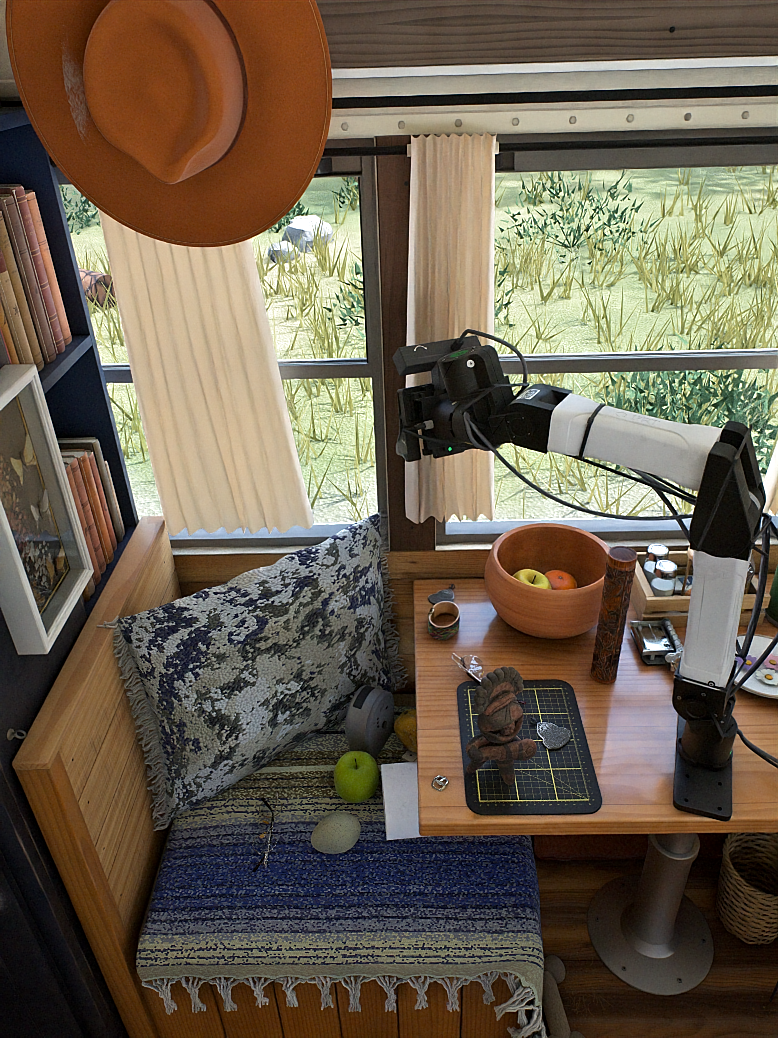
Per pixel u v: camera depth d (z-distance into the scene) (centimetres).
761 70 98.4
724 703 96.1
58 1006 110.0
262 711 125.8
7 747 90.1
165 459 126.5
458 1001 120.2
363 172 107.5
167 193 99.9
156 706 117.2
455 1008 116.3
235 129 91.8
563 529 132.3
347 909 114.0
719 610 91.4
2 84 99.8
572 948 158.1
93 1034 118.1
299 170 97.8
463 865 118.8
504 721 96.6
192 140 85.2
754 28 93.6
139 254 108.0
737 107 101.2
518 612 120.3
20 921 99.0
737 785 101.9
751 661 119.9
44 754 90.7
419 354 101.9
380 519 135.5
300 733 134.2
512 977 109.8
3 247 94.9
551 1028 142.7
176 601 116.4
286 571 124.4
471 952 109.3
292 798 129.5
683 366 125.1
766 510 130.3
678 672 99.1
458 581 140.9
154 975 111.5
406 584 143.1
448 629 126.6
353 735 132.3
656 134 104.8
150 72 83.4
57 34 88.6
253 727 125.4
